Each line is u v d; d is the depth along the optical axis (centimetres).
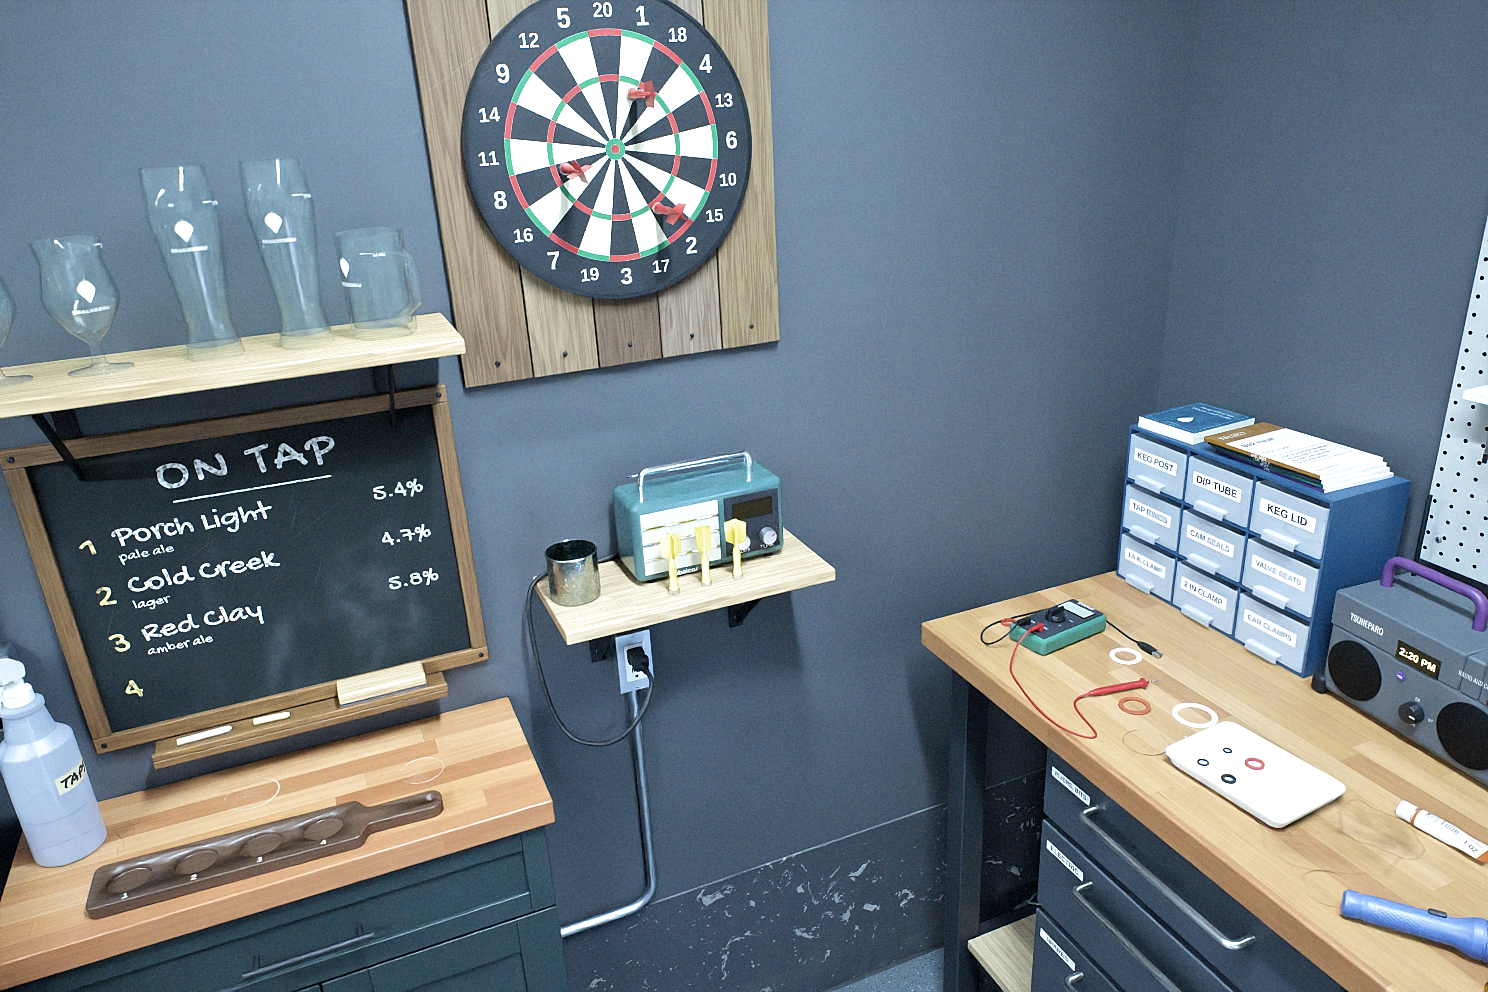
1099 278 193.8
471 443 157.0
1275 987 128.8
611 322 157.8
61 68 123.0
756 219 161.7
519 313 152.1
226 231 135.2
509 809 145.9
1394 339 161.7
